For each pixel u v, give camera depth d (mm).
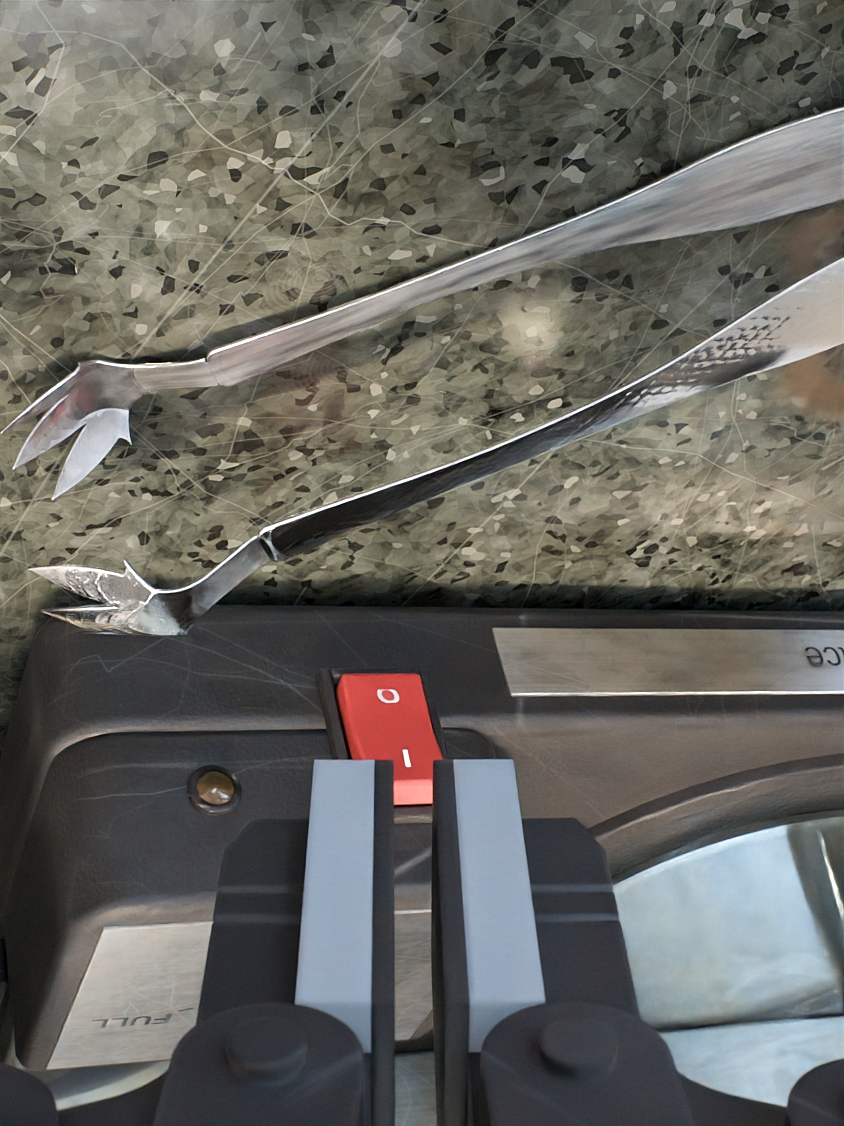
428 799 333
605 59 269
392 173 279
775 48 274
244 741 333
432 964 158
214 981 131
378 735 336
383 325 306
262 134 267
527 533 366
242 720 336
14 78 250
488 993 123
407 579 370
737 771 391
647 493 363
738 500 372
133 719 329
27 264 278
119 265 283
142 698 331
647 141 284
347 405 321
